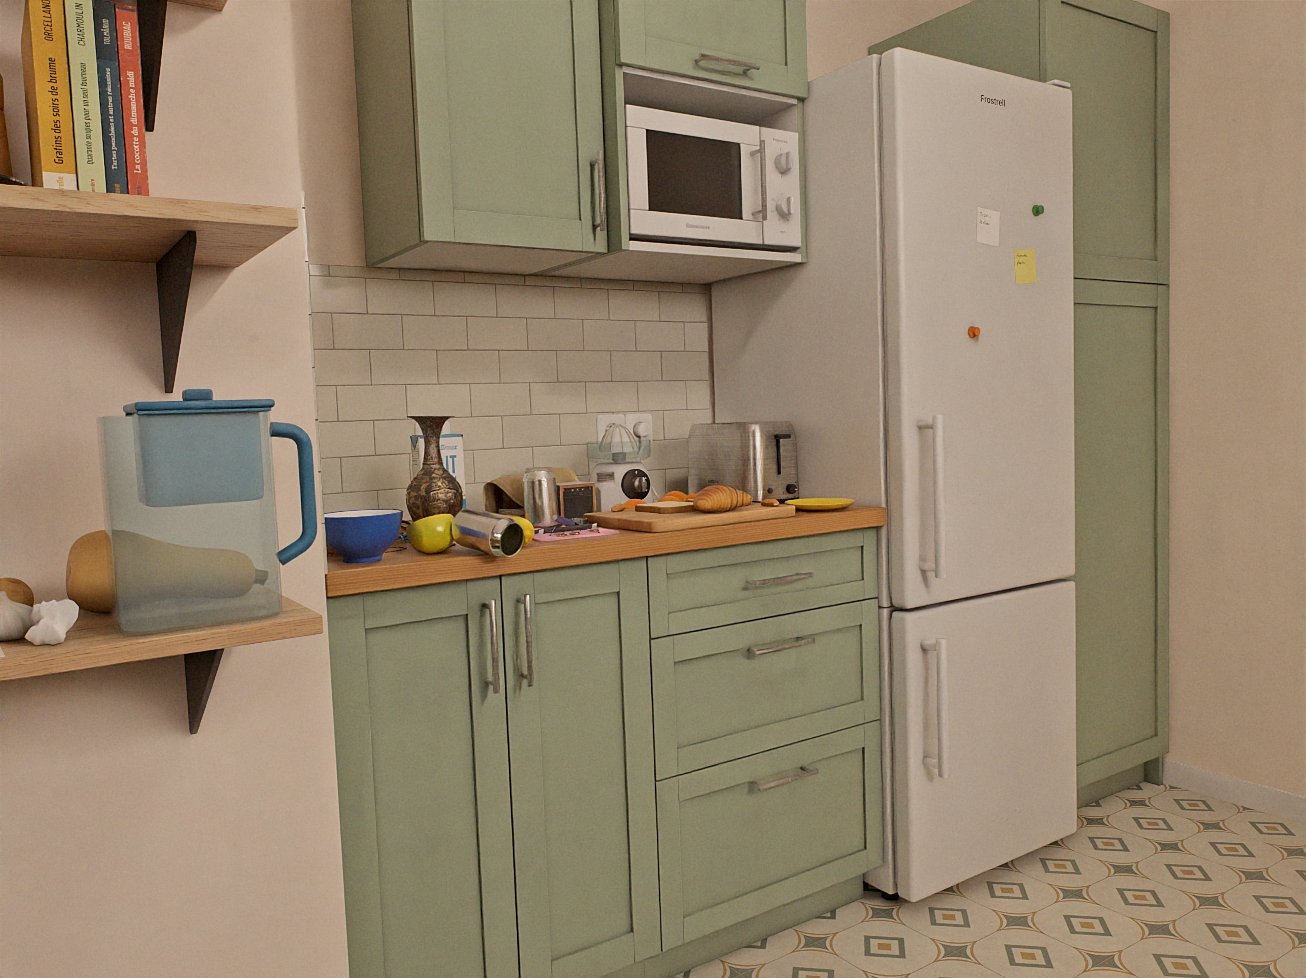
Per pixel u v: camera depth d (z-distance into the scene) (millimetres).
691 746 1926
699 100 2217
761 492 2232
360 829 1572
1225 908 2191
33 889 1278
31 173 1219
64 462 1278
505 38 1932
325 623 1470
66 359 1275
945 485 2180
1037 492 2360
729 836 1997
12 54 1230
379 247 2046
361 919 1579
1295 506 2576
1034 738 2392
